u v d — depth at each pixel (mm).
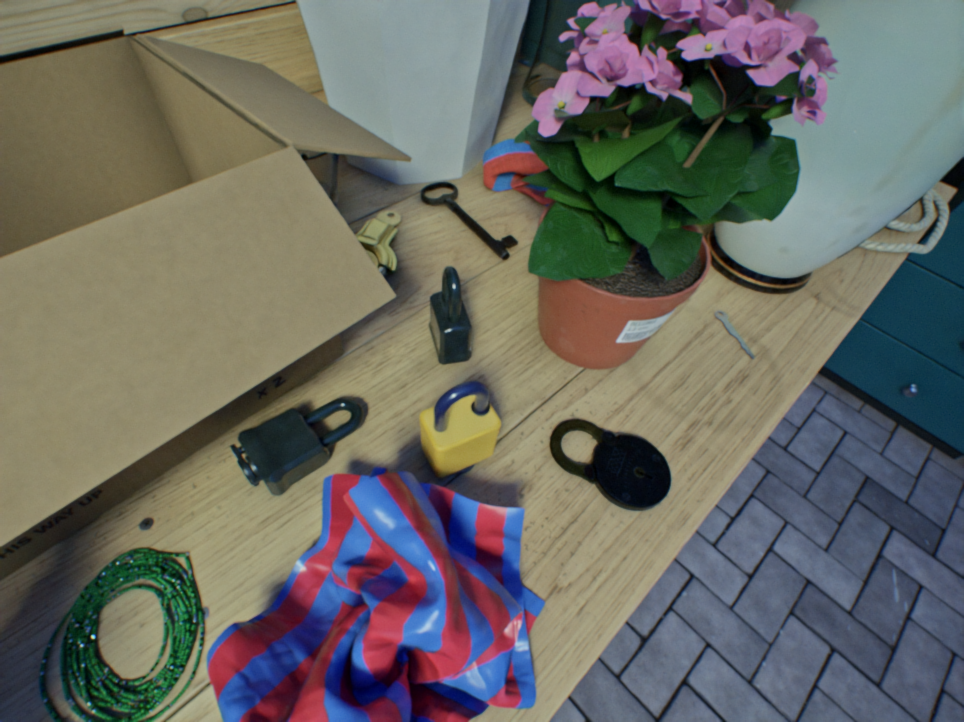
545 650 292
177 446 332
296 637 264
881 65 319
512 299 467
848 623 1166
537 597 307
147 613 288
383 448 363
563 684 282
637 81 240
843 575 1234
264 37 594
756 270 485
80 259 209
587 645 295
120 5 503
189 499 330
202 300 229
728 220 340
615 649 1097
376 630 216
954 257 1170
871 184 368
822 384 1606
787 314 482
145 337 216
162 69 328
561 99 263
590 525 340
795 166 285
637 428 390
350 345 419
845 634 1151
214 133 328
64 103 335
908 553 1281
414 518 238
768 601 1183
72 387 201
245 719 212
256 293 241
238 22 566
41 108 328
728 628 1140
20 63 308
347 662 242
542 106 270
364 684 235
